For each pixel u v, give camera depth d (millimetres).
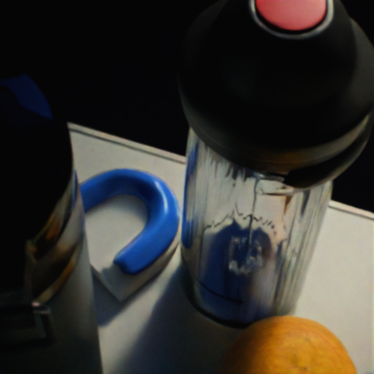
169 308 556
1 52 1761
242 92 385
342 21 384
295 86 378
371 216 602
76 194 325
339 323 563
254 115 386
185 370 538
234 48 379
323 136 390
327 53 377
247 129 387
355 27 418
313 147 391
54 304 340
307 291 571
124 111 1721
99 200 567
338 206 604
